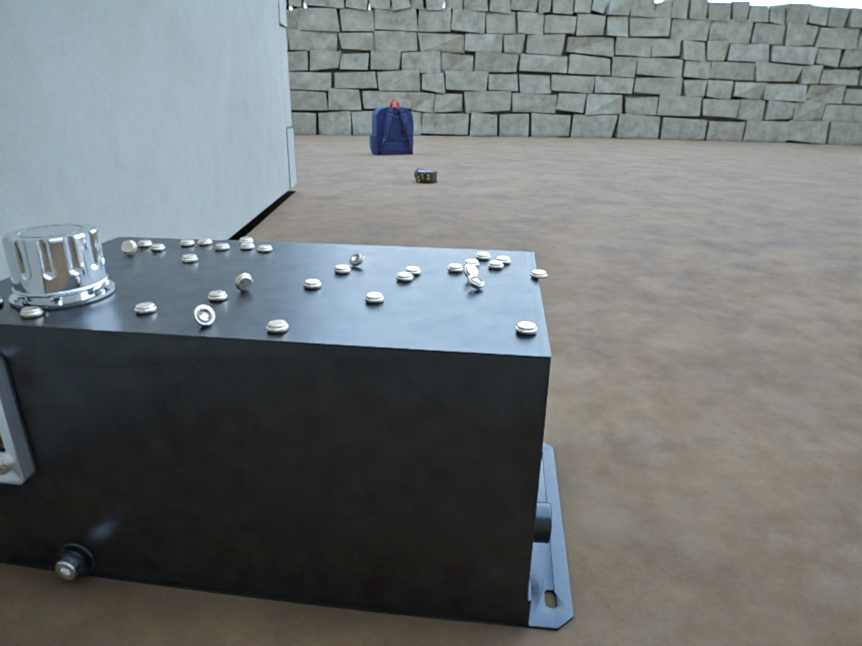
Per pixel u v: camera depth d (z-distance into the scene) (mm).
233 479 443
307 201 2376
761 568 521
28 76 723
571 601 484
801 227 2026
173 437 436
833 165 4372
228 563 475
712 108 6844
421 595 463
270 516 452
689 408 802
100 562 494
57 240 437
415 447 413
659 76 6751
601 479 649
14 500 481
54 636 443
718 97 6817
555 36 6526
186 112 1286
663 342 1023
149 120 1092
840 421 769
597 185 2943
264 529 457
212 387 415
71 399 435
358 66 6510
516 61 6566
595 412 790
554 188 2813
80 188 852
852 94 6881
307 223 1958
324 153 4478
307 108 6636
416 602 466
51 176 778
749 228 1988
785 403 816
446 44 6474
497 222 2007
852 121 6998
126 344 411
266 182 2067
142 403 428
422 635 455
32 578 497
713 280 1387
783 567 522
